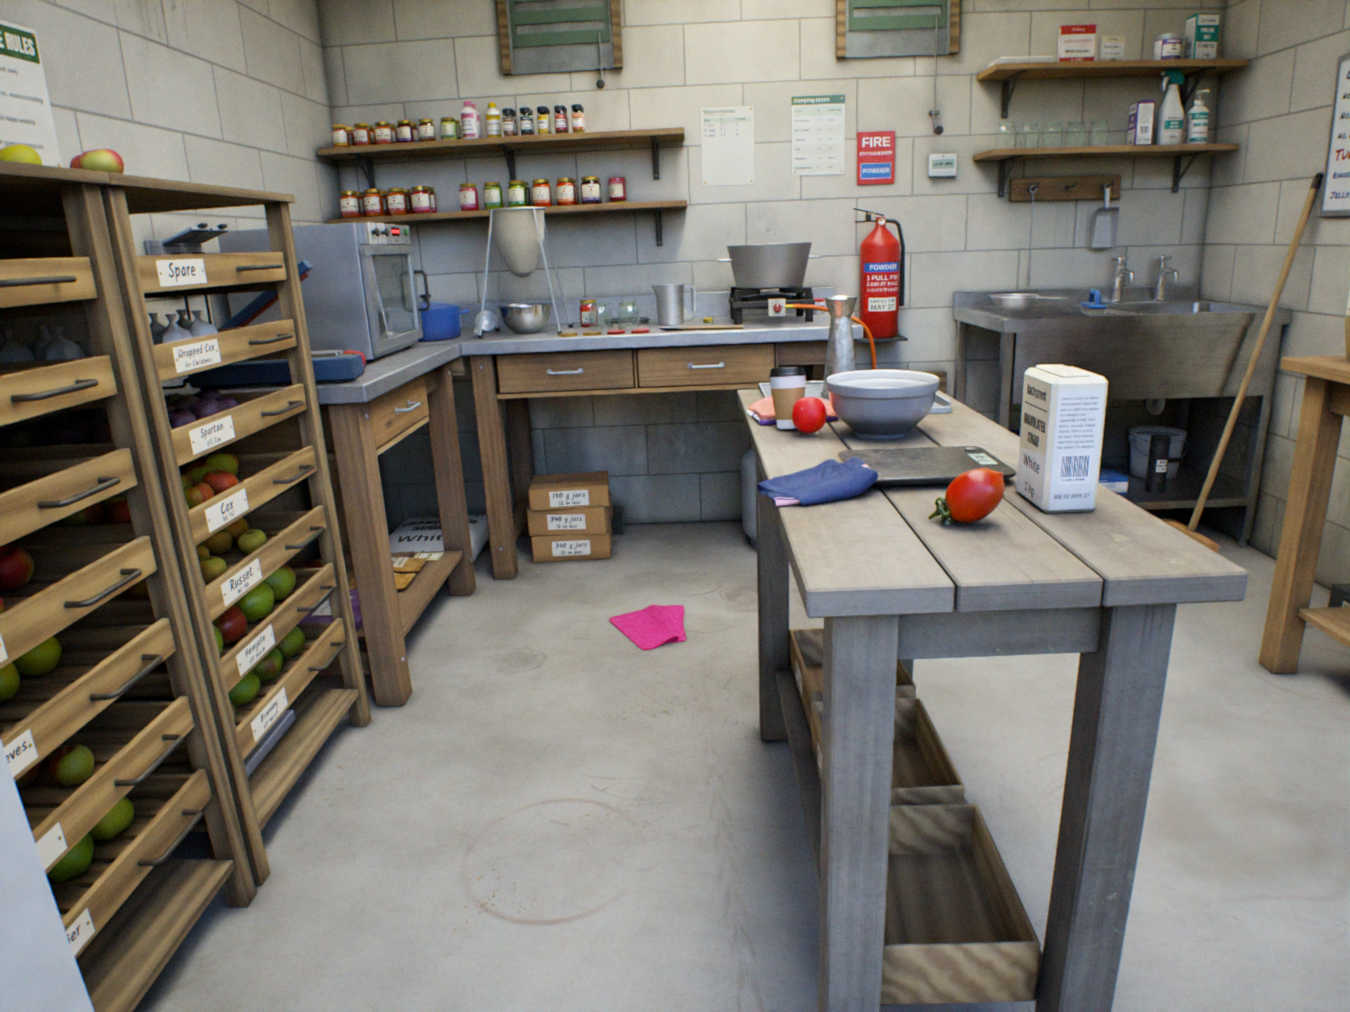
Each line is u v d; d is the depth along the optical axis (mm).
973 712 2181
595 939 1511
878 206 3408
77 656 1408
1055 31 3207
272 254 1839
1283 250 2940
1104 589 826
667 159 3371
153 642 1382
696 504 3783
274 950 1505
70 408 1329
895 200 3400
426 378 2743
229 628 1750
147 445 1372
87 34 1928
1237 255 3204
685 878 1652
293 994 1410
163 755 1336
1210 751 1955
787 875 1646
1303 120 2794
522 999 1389
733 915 1552
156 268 1423
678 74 3279
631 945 1494
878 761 944
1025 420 1056
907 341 3561
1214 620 2612
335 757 2108
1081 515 1003
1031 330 2949
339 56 3276
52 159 1813
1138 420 3640
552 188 3409
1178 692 2216
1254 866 1587
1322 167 2721
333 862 1732
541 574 3265
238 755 1608
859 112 3307
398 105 3326
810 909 1557
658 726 2191
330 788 1982
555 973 1440
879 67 3259
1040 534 948
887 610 834
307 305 2437
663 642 2629
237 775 1601
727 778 1962
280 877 1692
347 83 3304
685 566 3280
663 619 2768
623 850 1738
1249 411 3180
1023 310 3315
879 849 978
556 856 1729
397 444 3726
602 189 3408
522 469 3632
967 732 2094
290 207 2973
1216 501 3138
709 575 3180
